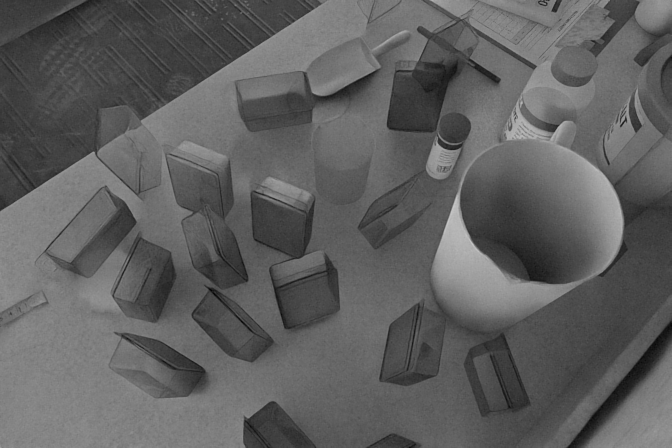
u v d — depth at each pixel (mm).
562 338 613
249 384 583
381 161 710
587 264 498
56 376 581
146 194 680
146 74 1850
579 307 630
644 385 489
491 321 561
